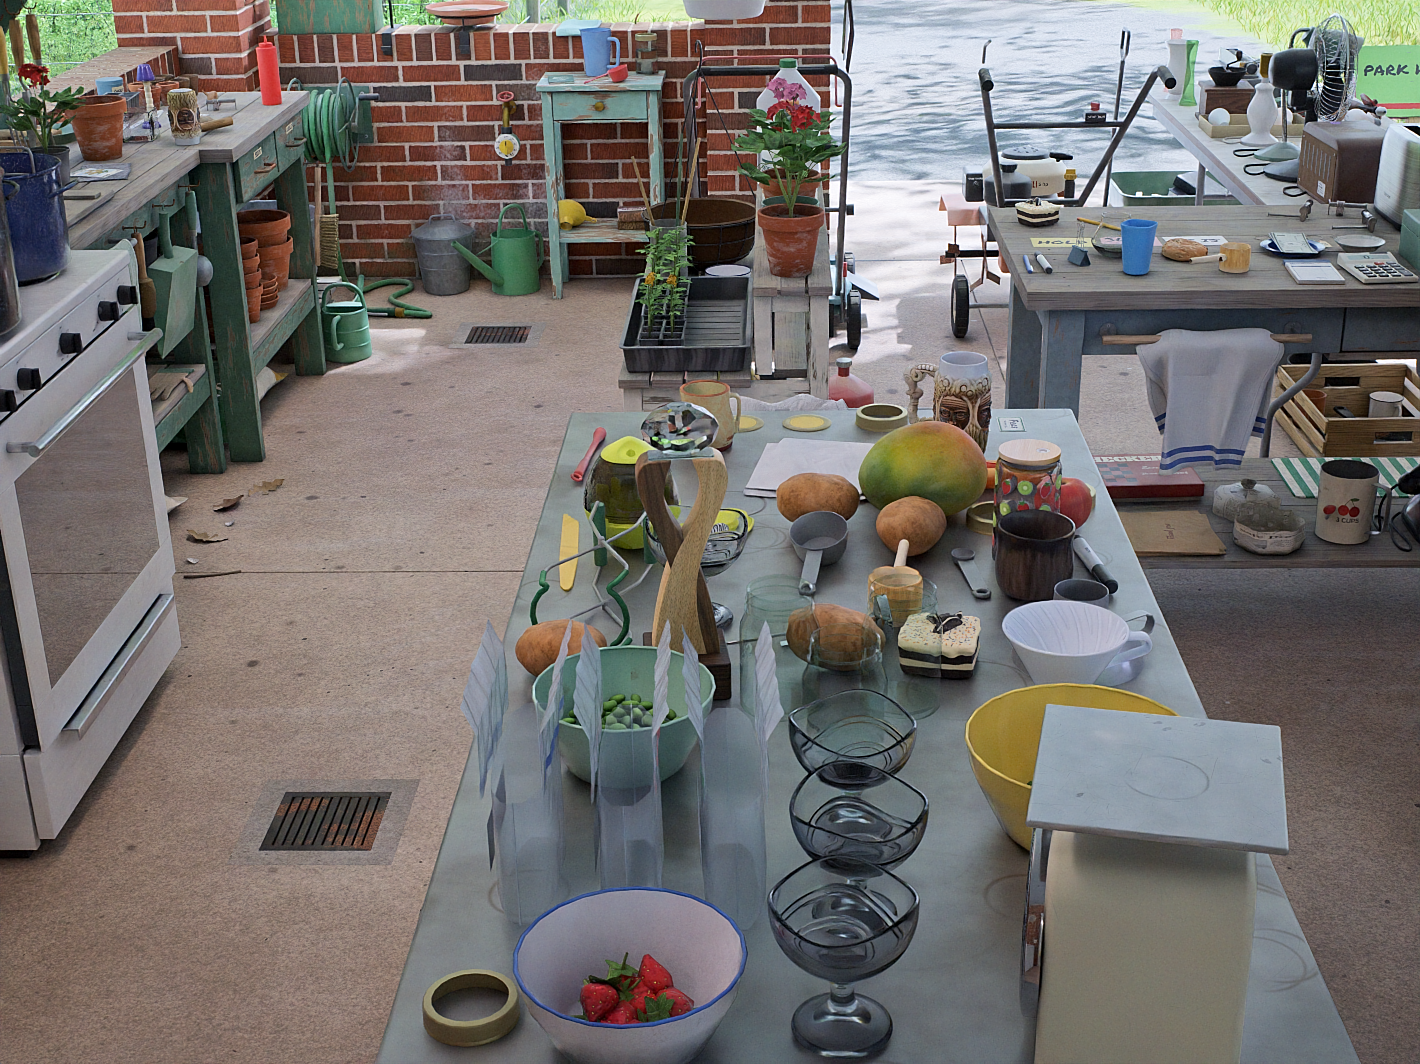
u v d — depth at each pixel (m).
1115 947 1.278
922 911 1.526
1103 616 1.809
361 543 4.546
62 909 3.129
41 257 3.349
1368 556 3.849
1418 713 3.661
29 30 4.470
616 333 6.122
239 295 4.895
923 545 2.152
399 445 5.179
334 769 3.541
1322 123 4.460
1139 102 5.184
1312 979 1.433
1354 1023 2.789
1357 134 4.332
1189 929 1.260
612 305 6.428
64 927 3.081
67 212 4.000
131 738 3.668
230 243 4.841
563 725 1.667
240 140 4.812
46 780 3.201
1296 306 3.576
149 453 3.705
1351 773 3.456
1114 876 1.271
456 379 5.709
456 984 1.439
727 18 4.197
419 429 5.297
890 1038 1.378
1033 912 1.293
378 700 3.794
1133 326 3.663
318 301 5.705
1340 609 4.100
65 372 3.271
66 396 3.275
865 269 6.800
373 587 4.306
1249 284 3.598
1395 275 3.580
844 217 5.484
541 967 1.391
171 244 4.756
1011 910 1.525
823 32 6.188
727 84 6.264
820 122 3.960
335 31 6.470
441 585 4.309
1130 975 1.282
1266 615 4.079
